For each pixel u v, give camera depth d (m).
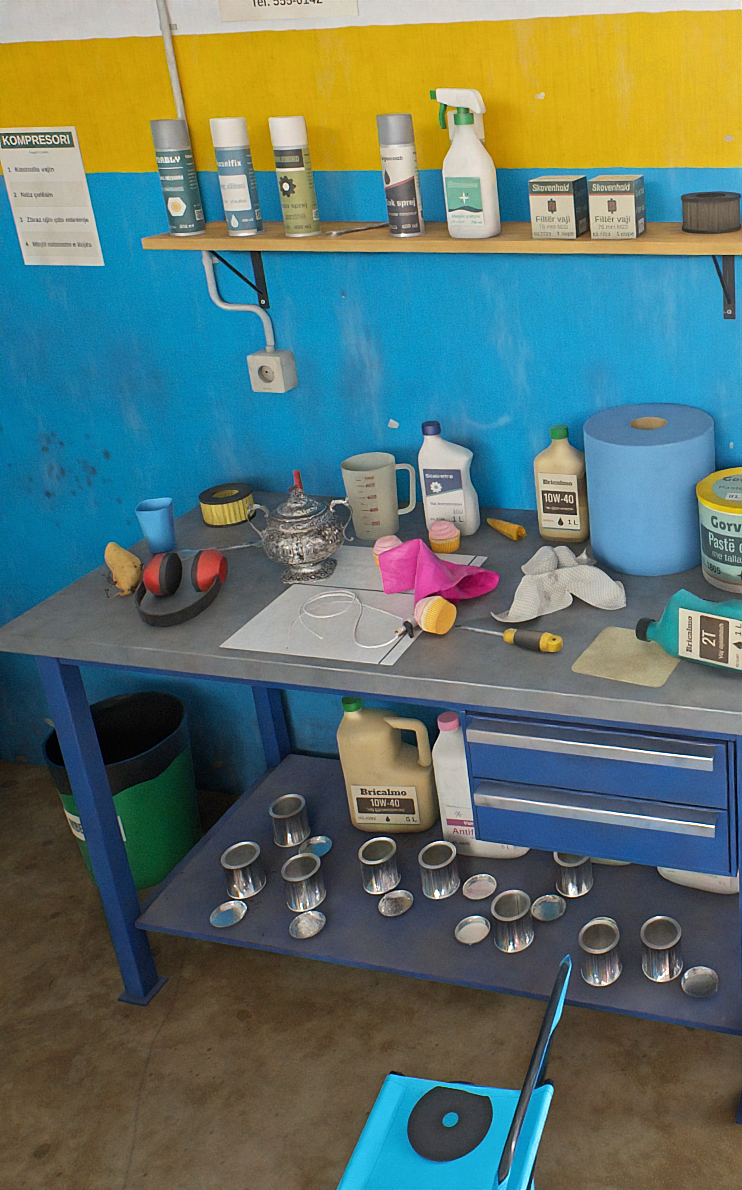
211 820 2.679
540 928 2.072
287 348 2.288
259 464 2.407
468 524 2.156
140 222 2.269
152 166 2.217
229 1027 2.098
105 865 2.055
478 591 1.933
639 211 1.843
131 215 2.268
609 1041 2.040
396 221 1.929
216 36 2.089
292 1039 2.068
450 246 1.883
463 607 1.882
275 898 2.170
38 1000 2.175
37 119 2.244
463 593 1.912
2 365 2.483
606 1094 1.936
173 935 2.327
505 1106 1.581
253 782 2.745
